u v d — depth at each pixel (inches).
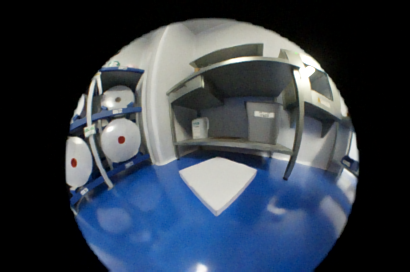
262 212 8.97
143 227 6.25
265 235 5.55
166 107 23.79
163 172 23.08
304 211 5.46
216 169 19.49
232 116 33.39
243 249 4.76
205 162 24.24
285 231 4.72
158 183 17.38
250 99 24.83
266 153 32.89
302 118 6.92
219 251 4.98
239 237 6.33
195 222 8.86
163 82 16.36
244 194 13.37
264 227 6.64
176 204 11.79
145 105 18.97
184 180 17.57
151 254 3.15
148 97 16.92
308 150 18.20
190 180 15.58
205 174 17.56
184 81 14.07
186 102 23.53
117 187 12.96
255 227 7.08
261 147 15.65
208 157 34.08
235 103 29.24
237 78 13.17
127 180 17.48
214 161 24.43
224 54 11.46
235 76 12.32
